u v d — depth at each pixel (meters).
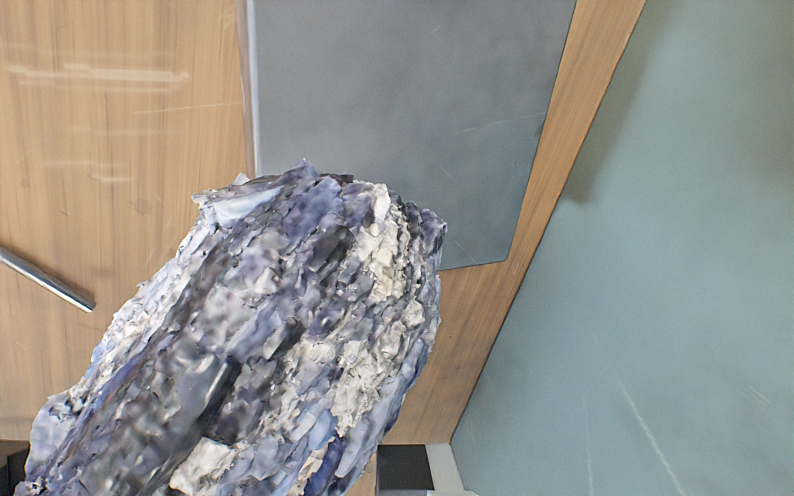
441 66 0.140
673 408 0.171
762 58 0.148
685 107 0.169
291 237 0.071
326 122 0.135
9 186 0.133
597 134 0.203
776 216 0.144
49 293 0.153
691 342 0.165
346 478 0.088
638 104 0.186
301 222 0.073
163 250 0.160
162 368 0.064
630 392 0.186
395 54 0.133
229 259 0.069
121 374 0.069
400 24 0.129
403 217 0.083
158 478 0.063
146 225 0.153
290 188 0.076
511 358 0.249
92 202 0.144
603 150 0.200
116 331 0.093
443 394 0.266
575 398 0.210
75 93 0.128
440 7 0.131
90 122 0.133
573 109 0.196
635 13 0.183
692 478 0.164
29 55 0.120
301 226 0.073
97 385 0.076
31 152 0.131
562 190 0.220
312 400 0.076
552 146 0.202
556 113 0.193
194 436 0.064
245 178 0.099
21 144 0.129
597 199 0.202
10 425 0.172
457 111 0.150
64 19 0.119
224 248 0.071
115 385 0.068
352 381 0.079
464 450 0.284
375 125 0.142
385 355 0.083
